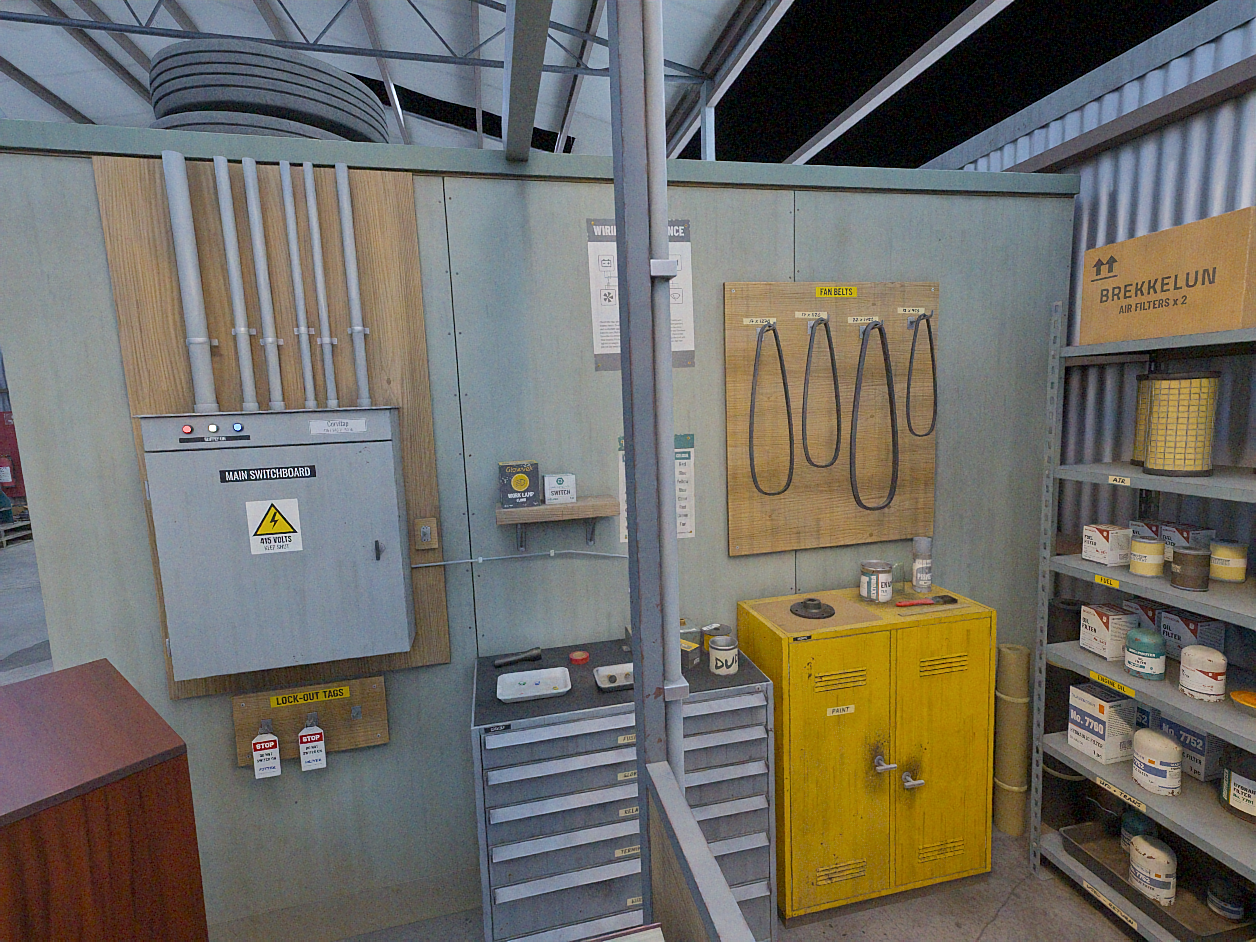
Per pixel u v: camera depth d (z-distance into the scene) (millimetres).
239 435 1666
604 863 1743
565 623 2128
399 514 1802
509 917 1695
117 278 1710
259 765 1888
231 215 1714
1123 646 2023
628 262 527
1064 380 2610
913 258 2272
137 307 1728
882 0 3596
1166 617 2018
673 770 604
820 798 2000
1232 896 1877
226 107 2020
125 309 1722
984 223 2322
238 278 1733
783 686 1924
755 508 2210
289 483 1707
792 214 2148
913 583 2298
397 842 2081
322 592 1758
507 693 1781
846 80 3949
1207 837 1704
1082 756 2072
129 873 1006
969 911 2089
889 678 2010
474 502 2012
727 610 2262
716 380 2153
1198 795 1871
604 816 1726
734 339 2121
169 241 1727
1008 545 2512
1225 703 1747
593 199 1990
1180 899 1965
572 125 7929
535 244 1965
